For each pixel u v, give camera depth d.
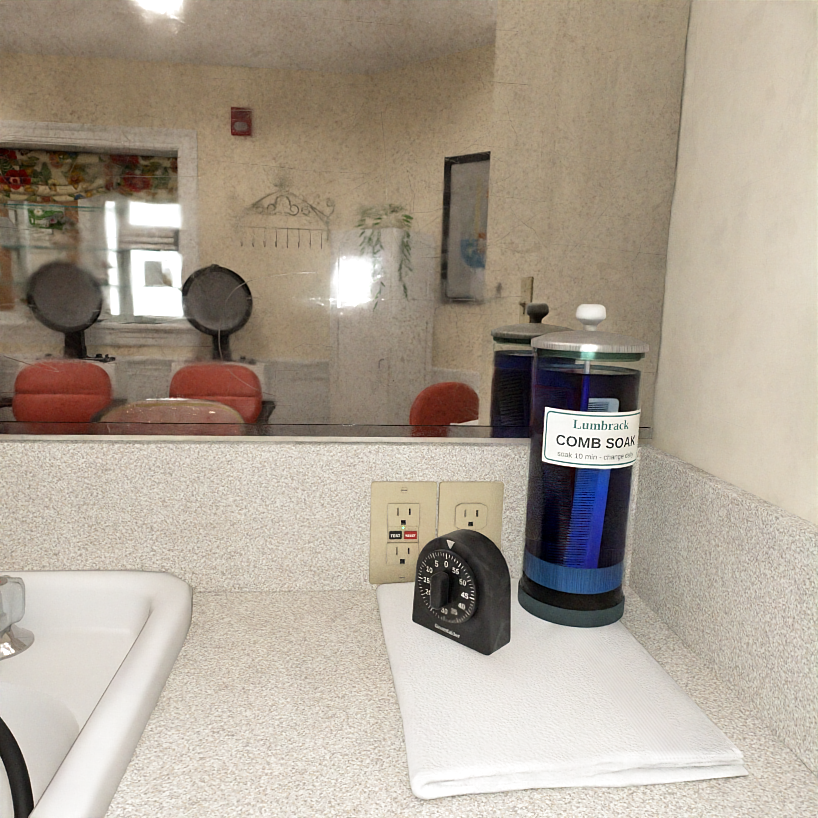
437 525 0.709
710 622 0.577
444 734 0.454
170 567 0.690
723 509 0.560
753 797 0.428
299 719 0.494
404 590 0.675
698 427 0.640
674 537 0.641
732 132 0.589
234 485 0.682
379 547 0.703
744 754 0.469
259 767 0.443
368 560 0.709
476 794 0.424
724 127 0.601
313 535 0.699
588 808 0.415
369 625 0.639
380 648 0.598
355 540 0.704
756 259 0.553
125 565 0.685
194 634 0.613
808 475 0.488
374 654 0.587
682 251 0.673
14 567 0.675
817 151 0.483
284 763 0.447
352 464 0.690
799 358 0.499
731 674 0.546
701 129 0.640
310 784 0.429
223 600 0.683
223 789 0.423
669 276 0.700
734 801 0.424
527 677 0.525
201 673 0.551
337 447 0.686
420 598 0.597
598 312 0.599
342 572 0.709
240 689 0.530
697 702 0.529
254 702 0.513
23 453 0.657
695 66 0.652
